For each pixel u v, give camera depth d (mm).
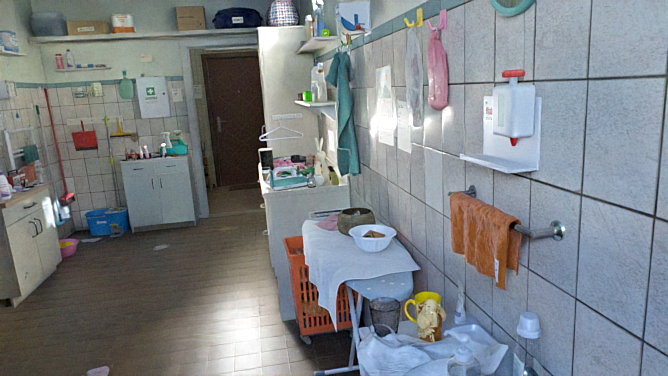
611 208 773
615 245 772
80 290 3791
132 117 5412
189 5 5279
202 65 7217
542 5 896
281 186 2989
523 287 1065
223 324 3077
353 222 1847
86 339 2999
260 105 7537
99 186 5502
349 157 2706
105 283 3902
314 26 3343
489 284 1227
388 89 1934
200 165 5648
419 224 1726
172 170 5251
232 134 7550
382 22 1928
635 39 691
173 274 4003
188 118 5525
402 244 1966
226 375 2517
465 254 1157
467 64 1224
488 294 1239
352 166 2575
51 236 4141
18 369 2707
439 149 1466
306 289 2763
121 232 5301
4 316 3409
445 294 1541
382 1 1900
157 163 5206
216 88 7363
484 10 1111
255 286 3645
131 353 2799
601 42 758
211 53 7206
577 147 839
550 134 912
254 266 4063
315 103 2993
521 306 1081
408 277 1514
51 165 5094
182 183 5300
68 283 3956
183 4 5266
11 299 3534
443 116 1412
